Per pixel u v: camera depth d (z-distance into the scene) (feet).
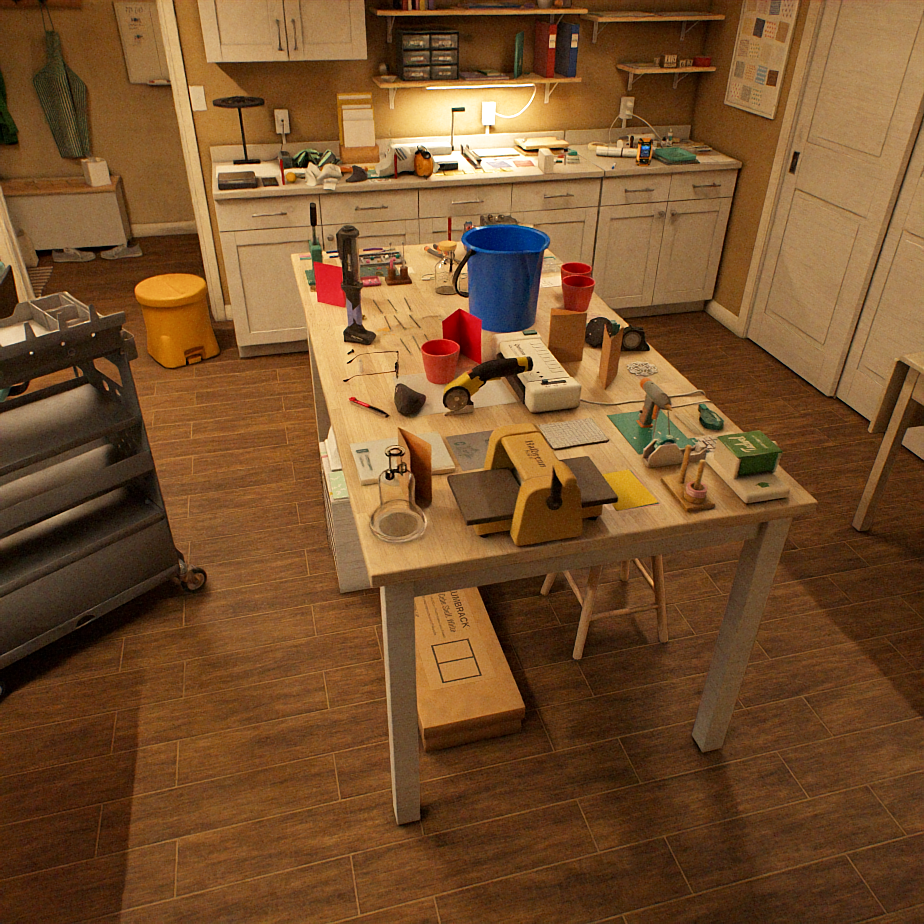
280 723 7.562
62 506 7.377
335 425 6.505
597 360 7.558
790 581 9.314
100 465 8.242
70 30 17.049
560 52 14.091
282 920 6.064
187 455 11.428
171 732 7.469
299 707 7.719
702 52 15.048
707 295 15.638
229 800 6.890
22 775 7.084
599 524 5.439
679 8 14.510
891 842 6.644
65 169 18.436
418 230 13.415
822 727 7.594
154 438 11.804
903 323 11.472
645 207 14.268
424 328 8.138
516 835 6.646
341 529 8.563
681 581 9.288
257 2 11.916
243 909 6.130
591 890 6.274
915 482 11.042
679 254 15.003
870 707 7.799
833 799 6.964
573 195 13.639
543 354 7.123
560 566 5.608
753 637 6.548
